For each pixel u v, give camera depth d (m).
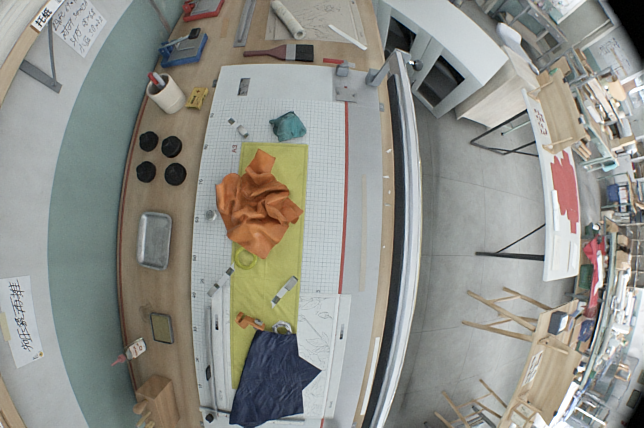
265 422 0.489
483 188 1.406
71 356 0.308
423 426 1.325
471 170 1.410
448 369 1.350
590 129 0.818
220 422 0.499
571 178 0.664
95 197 0.443
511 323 1.361
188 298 0.533
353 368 0.509
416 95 1.410
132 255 0.536
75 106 0.305
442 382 1.345
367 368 0.526
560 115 0.505
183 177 0.531
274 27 0.565
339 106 0.534
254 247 0.498
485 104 1.102
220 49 0.561
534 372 0.592
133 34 0.397
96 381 0.370
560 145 0.570
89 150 0.393
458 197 1.401
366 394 0.522
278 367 0.504
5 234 0.170
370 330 0.513
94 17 0.227
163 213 0.519
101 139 0.428
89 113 0.359
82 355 0.348
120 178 0.540
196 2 0.502
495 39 1.494
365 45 0.563
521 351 1.346
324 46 0.561
